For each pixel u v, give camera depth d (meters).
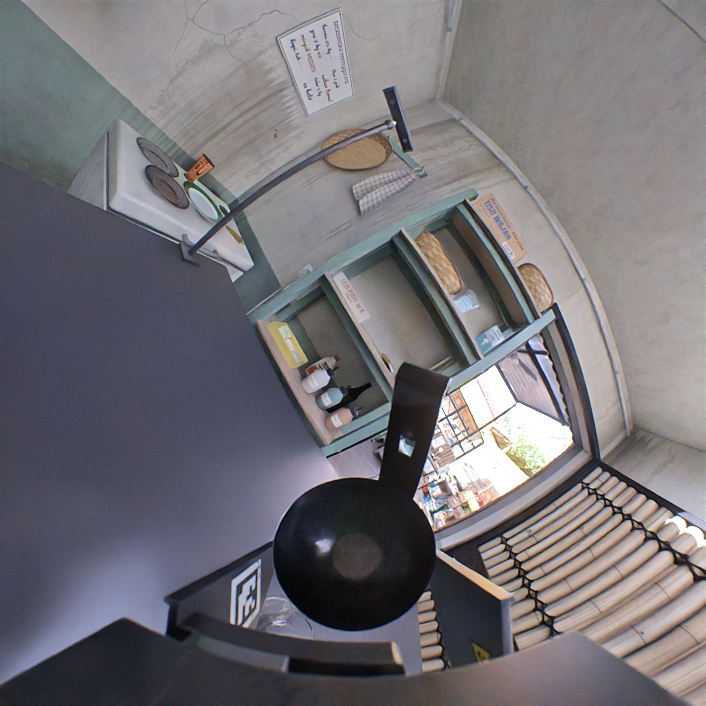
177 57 0.273
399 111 0.315
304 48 0.413
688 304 0.357
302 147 0.956
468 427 5.568
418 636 0.310
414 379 0.071
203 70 0.347
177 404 0.255
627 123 0.271
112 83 0.231
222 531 0.201
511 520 0.923
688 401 0.429
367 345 0.744
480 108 0.722
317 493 0.112
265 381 0.523
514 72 0.437
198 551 0.156
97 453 0.120
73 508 0.079
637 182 0.352
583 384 0.820
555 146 0.555
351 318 0.747
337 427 0.847
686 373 0.423
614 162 0.384
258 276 1.065
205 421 0.291
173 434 0.224
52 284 0.119
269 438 0.418
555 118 0.461
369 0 0.300
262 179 1.042
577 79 0.296
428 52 0.540
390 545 0.103
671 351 0.474
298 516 0.104
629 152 0.319
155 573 0.104
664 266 0.400
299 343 1.050
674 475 0.425
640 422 0.726
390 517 0.112
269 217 1.044
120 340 0.199
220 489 0.244
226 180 0.900
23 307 0.088
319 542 0.105
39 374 0.092
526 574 0.561
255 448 0.363
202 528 0.181
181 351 0.309
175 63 0.285
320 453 0.567
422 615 0.627
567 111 0.402
